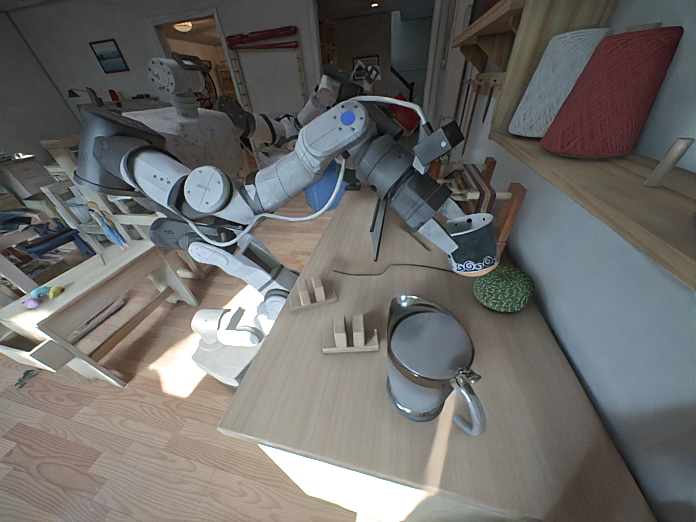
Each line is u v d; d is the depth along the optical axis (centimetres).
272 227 261.0
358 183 129.4
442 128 29.6
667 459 29.3
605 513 29.1
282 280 93.9
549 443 34.9
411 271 67.8
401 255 74.3
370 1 419.8
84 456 103.0
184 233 79.2
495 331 50.4
